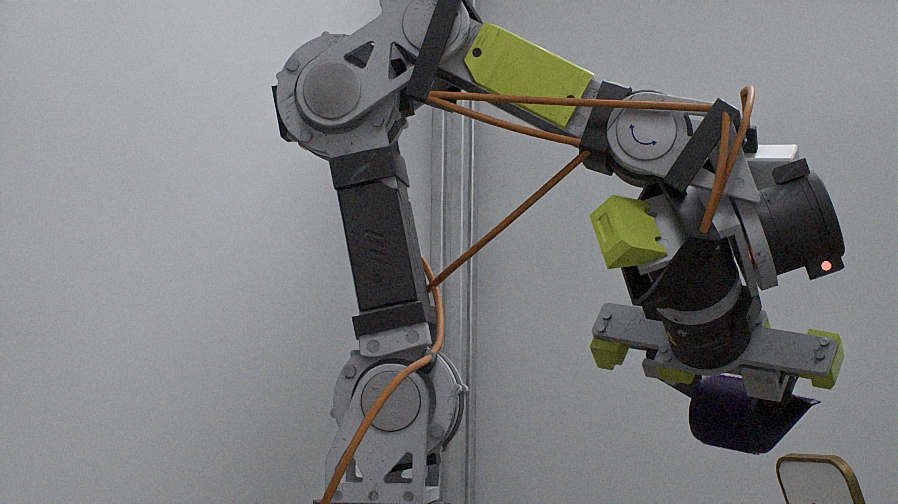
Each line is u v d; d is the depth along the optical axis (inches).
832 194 66.69
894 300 65.20
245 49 60.83
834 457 56.54
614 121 40.16
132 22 55.01
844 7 67.11
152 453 55.23
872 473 65.02
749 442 44.97
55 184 51.38
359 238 41.01
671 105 39.72
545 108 40.68
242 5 60.75
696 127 42.79
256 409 60.73
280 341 62.28
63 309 51.52
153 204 55.70
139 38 55.31
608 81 40.74
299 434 63.24
